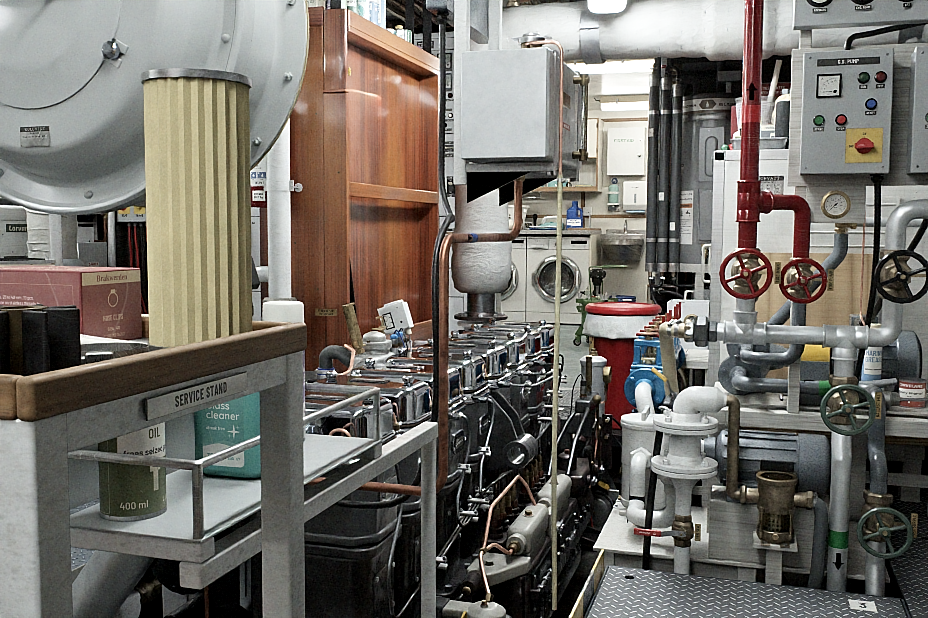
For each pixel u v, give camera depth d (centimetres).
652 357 338.8
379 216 365.0
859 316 281.9
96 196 166.3
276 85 181.3
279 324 77.9
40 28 154.8
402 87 384.4
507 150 201.6
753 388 267.5
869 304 251.8
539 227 887.7
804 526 248.8
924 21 238.8
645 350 362.7
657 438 255.0
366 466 122.6
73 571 246.0
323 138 316.2
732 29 359.5
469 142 204.1
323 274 320.0
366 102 349.7
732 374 284.8
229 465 106.2
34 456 49.2
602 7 357.9
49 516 50.3
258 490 102.4
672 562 262.4
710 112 456.1
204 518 92.4
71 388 51.3
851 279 300.4
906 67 242.5
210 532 88.1
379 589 203.5
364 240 351.7
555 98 204.2
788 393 258.4
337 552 197.4
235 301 72.0
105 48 150.3
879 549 239.5
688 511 248.6
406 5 401.4
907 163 242.1
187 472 109.8
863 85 236.7
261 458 77.2
